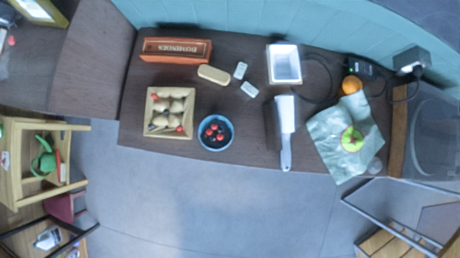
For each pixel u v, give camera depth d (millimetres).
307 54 541
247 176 1383
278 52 516
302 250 1358
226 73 506
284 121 482
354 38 439
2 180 601
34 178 1016
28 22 285
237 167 1385
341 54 545
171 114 515
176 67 542
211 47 527
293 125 490
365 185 1353
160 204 1373
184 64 542
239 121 536
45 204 1076
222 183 1381
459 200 1363
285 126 483
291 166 532
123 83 558
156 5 426
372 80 524
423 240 889
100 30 386
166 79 540
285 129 484
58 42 282
